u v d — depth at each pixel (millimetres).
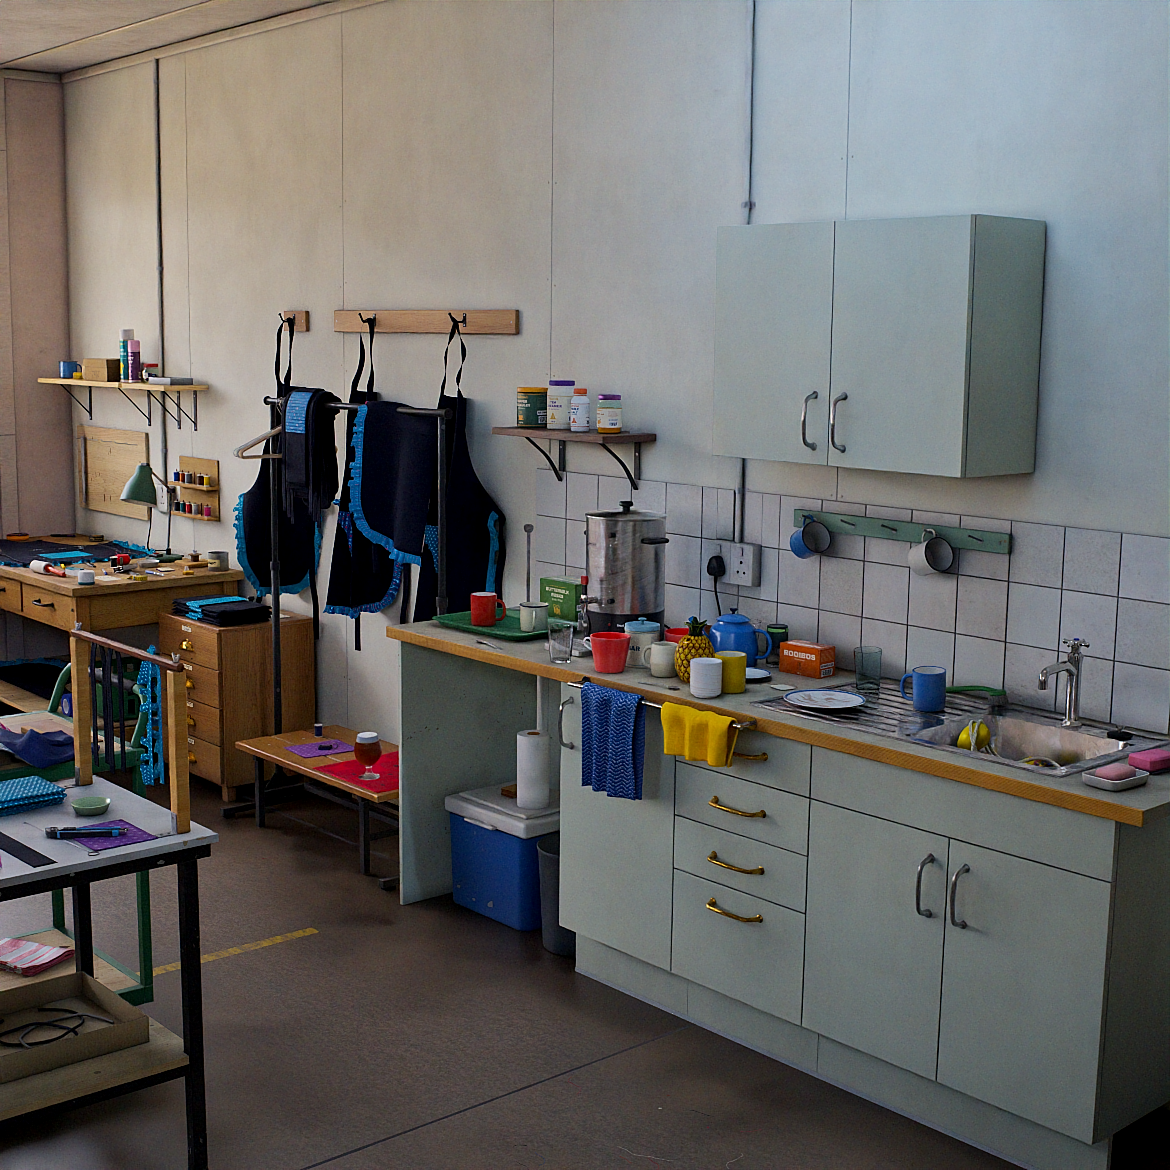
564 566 5342
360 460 5533
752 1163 3617
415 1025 4326
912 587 4299
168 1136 3702
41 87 7738
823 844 3873
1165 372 3714
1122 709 3867
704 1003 4323
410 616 6032
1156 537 3761
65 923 5023
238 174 6662
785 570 4627
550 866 4785
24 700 7033
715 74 4661
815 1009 3939
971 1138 3702
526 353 5400
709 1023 4315
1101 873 3315
